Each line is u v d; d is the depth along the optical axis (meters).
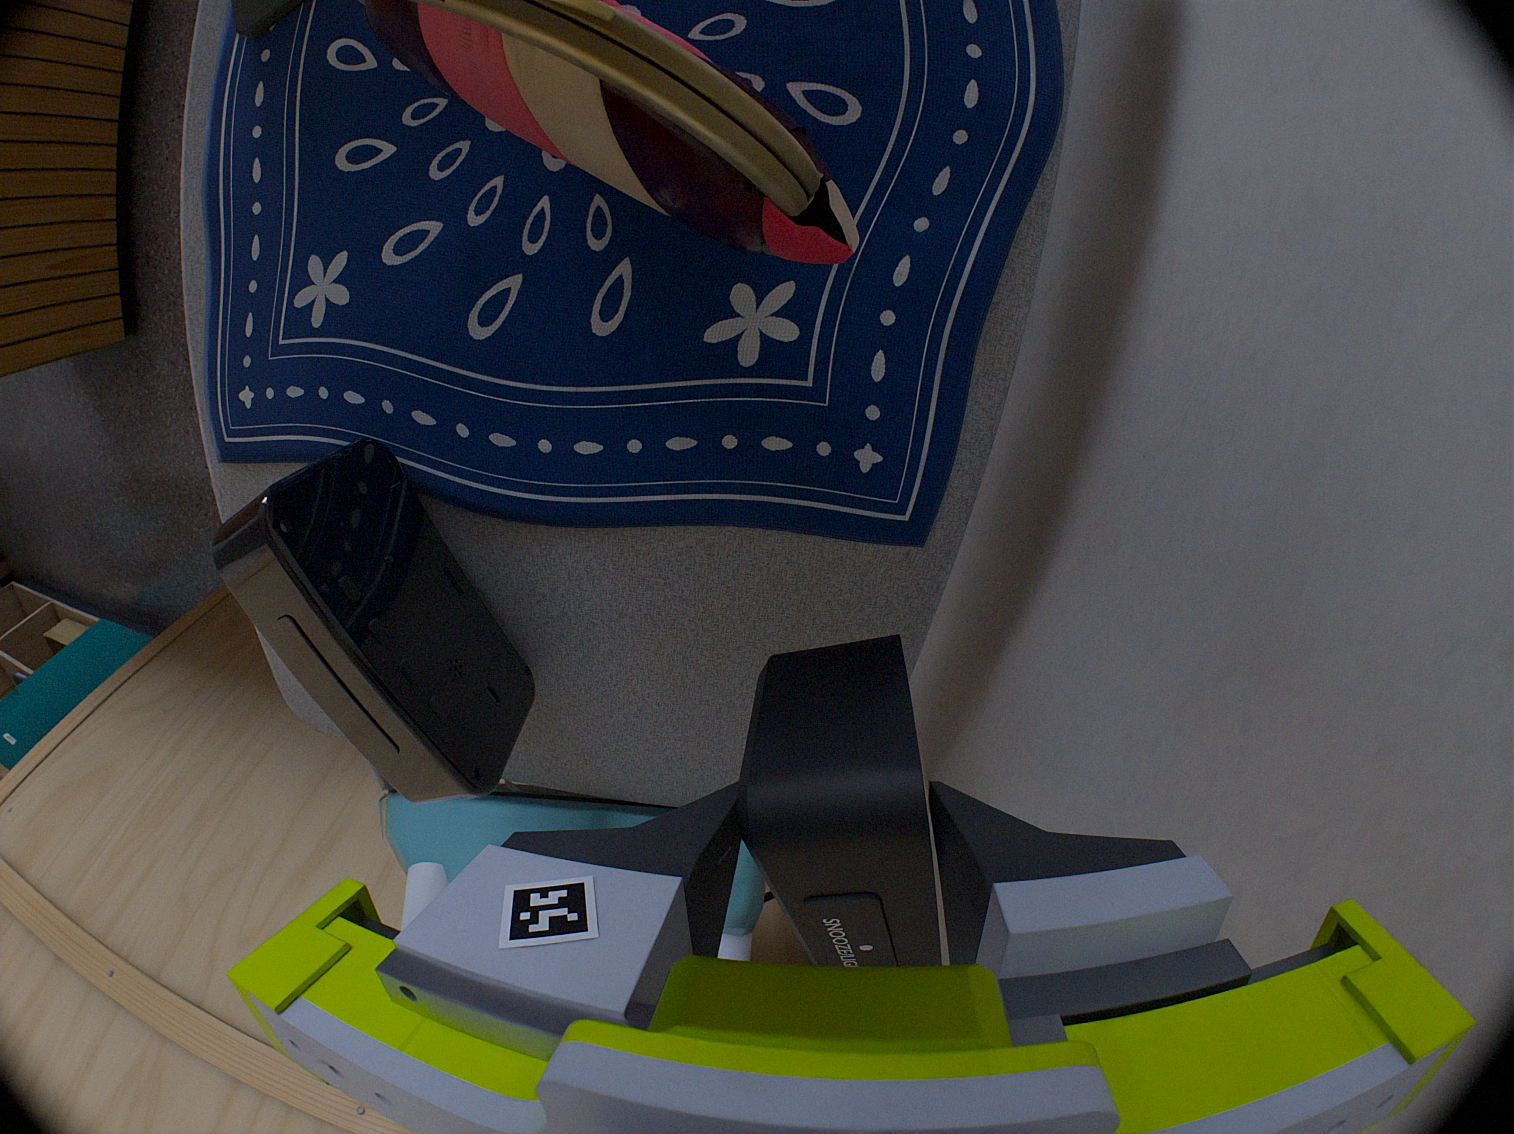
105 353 0.907
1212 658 0.132
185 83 0.610
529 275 0.166
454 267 0.162
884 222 0.158
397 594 0.172
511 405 0.188
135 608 1.348
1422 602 0.065
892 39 0.127
